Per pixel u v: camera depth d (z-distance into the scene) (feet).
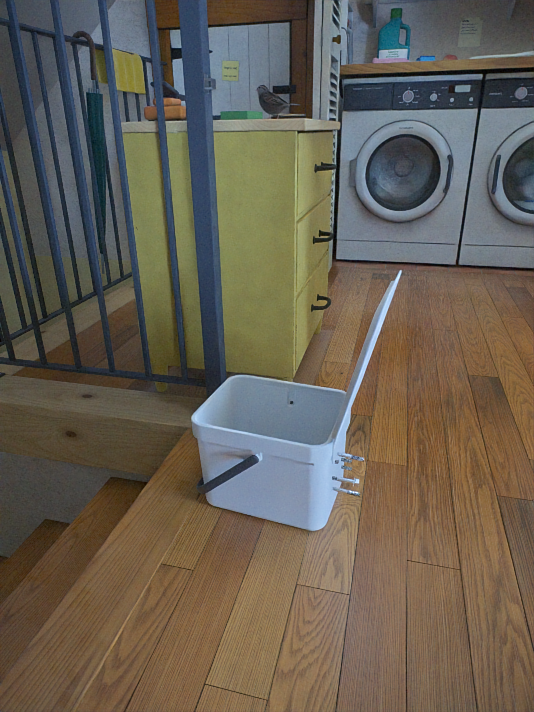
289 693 2.032
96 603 2.417
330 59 6.169
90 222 3.646
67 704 1.991
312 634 2.268
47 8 6.419
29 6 6.170
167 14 7.099
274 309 3.750
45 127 8.310
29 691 2.040
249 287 3.729
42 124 8.302
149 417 3.983
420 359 4.948
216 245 3.487
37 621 3.079
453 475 3.293
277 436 3.378
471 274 7.779
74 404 4.189
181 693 2.038
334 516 2.958
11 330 9.146
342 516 2.957
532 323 5.813
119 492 4.172
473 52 8.590
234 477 2.850
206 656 2.180
